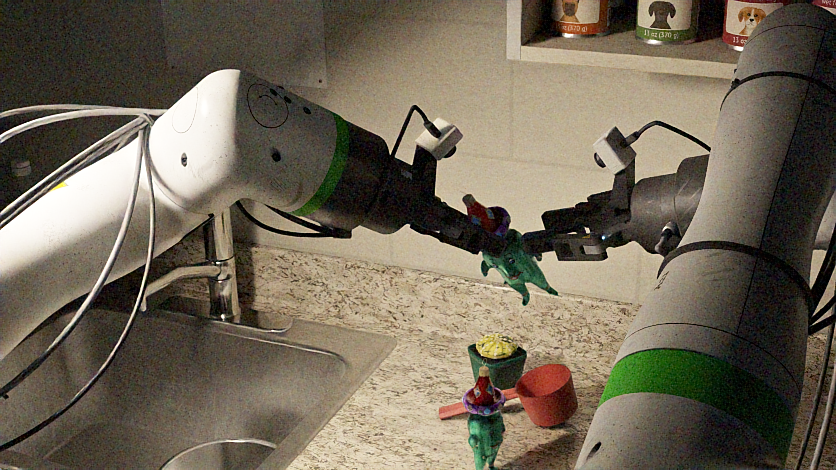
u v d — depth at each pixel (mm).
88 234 976
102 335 1976
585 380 1705
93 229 980
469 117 1712
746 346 707
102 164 1036
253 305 1958
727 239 772
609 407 714
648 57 1313
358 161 1043
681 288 749
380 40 1722
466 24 1658
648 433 676
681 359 704
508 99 1676
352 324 1887
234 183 1001
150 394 1980
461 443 1558
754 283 740
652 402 690
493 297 1790
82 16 1924
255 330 1868
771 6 1299
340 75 1772
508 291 1775
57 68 1988
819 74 861
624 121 1619
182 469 1807
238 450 1845
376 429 1594
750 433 678
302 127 1005
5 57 2026
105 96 1970
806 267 784
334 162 1024
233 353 1876
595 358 1755
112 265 960
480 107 1699
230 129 965
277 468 1504
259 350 1852
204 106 967
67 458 1927
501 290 1779
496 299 1789
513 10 1356
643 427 680
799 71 861
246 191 1015
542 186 1708
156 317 1920
